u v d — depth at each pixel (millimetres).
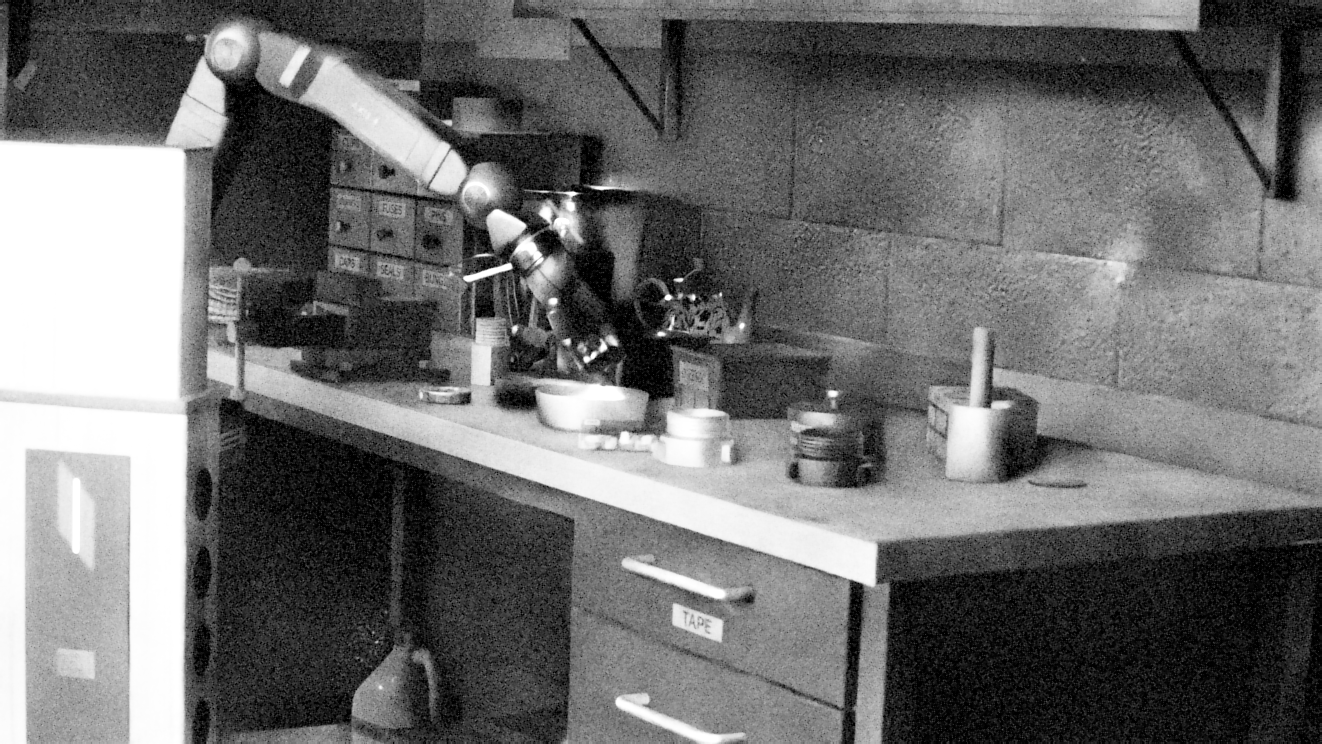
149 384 2983
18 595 3024
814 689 2485
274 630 4419
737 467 2747
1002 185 3163
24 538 3013
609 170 3928
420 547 4411
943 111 3252
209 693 3084
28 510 3008
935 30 3262
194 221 2991
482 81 4261
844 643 2443
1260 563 2714
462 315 3871
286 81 3052
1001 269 3165
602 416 2938
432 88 4088
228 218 4291
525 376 3459
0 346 3013
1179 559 2650
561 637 4081
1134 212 2962
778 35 3549
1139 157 2952
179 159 2950
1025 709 2564
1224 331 2844
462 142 3010
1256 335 2802
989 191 3180
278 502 4396
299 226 4360
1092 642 2600
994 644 2533
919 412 3255
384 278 4074
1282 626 2686
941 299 3265
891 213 3347
